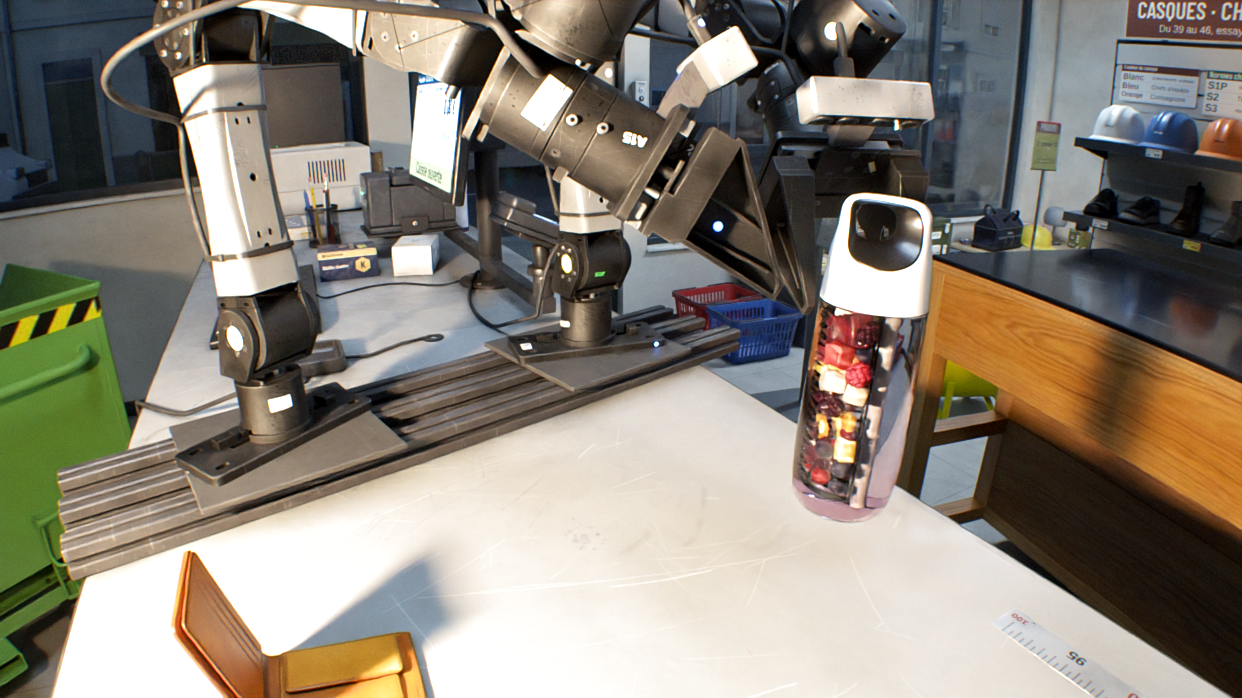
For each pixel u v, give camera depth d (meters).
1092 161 4.724
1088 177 4.782
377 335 1.016
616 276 0.815
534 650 0.434
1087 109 4.671
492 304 1.164
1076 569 1.554
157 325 2.699
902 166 0.463
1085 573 1.525
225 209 0.523
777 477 0.640
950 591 0.478
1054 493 1.627
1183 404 0.974
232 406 0.777
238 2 0.364
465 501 0.601
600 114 0.383
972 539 0.536
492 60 0.409
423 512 0.584
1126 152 2.357
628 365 0.808
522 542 0.546
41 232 2.366
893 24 0.452
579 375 0.780
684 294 3.770
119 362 2.664
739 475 0.644
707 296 3.847
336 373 0.876
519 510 0.589
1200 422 0.943
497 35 0.394
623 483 0.632
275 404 0.595
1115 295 1.280
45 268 2.412
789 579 0.500
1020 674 0.394
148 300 2.652
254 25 0.519
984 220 4.544
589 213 0.767
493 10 0.363
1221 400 0.904
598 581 0.501
